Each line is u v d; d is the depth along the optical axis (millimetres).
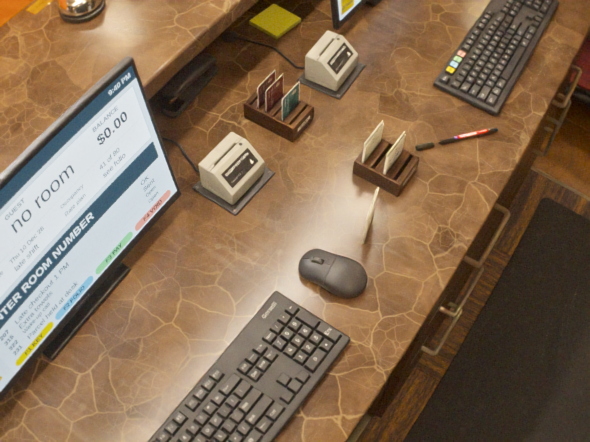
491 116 1308
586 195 2319
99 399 988
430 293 1098
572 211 2274
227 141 1172
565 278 2130
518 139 1278
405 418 1885
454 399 1910
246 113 1274
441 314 1634
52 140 851
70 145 883
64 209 920
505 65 1360
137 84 948
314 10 1464
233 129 1274
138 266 1115
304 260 1103
